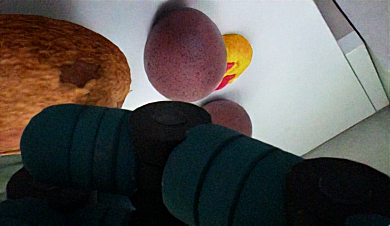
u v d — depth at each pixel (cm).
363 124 87.1
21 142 15.3
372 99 78.6
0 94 23.5
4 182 37.5
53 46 25.5
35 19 26.7
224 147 13.3
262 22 42.5
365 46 58.0
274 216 11.6
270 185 12.0
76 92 25.6
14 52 24.2
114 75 27.6
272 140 73.2
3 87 23.5
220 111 48.1
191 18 31.9
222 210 12.4
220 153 13.2
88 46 27.0
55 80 24.8
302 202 11.1
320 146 88.2
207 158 13.2
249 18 41.0
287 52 49.9
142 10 33.9
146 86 43.0
